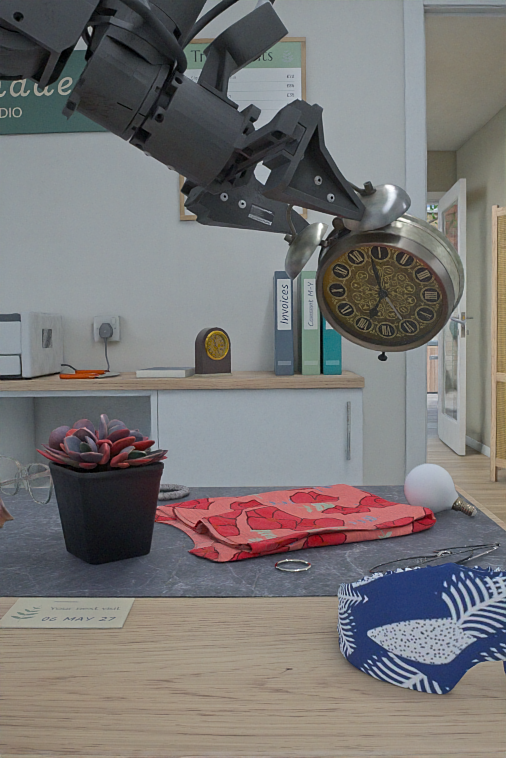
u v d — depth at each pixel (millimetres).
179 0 479
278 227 590
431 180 6443
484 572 398
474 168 5891
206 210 580
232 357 2635
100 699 401
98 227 2614
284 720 377
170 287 2623
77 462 630
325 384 2192
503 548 667
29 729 369
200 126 489
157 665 443
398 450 2648
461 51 4102
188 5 485
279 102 2566
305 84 2557
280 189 466
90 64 461
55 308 2633
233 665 442
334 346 2310
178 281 2622
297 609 532
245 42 504
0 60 461
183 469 2233
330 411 2217
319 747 352
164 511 803
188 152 496
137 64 471
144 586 579
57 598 553
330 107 2578
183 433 2226
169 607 538
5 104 2578
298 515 758
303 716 381
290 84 2562
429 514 728
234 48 505
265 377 2230
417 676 405
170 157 502
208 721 377
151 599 555
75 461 628
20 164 2604
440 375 6464
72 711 387
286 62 2557
